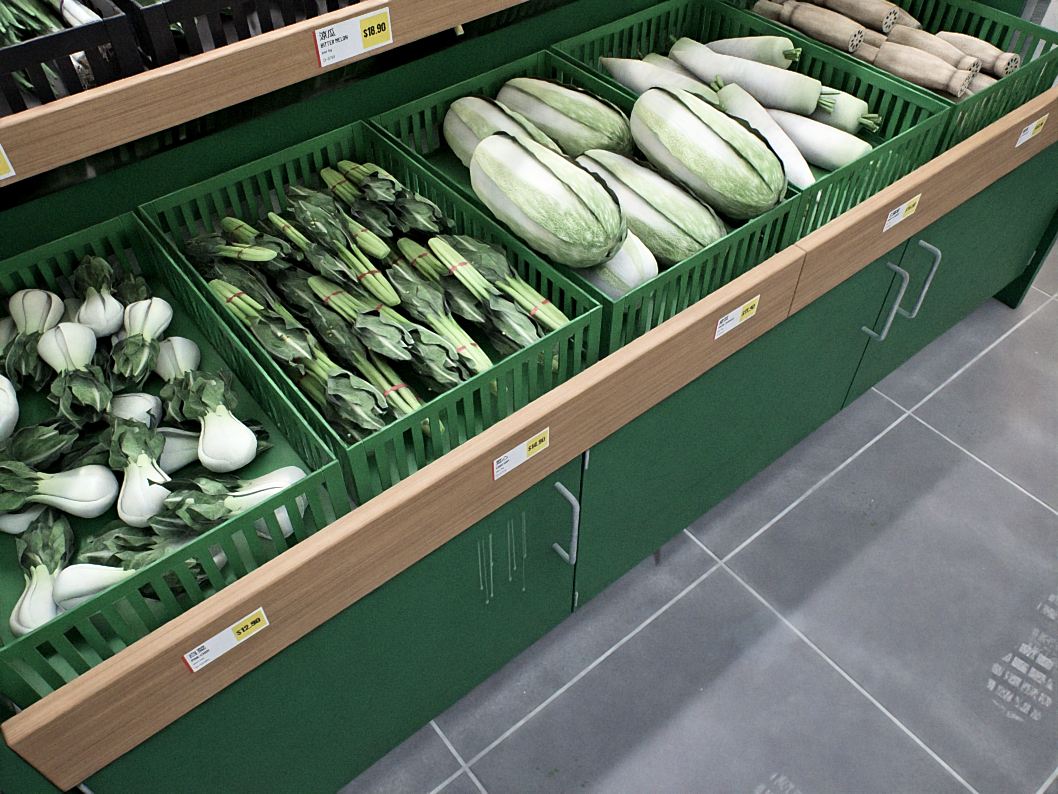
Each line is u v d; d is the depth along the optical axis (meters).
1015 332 2.118
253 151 1.365
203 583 0.893
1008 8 1.615
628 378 1.077
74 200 1.230
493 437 0.973
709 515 1.761
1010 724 1.473
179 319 1.209
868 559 1.691
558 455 1.078
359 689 1.153
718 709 1.492
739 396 1.404
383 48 0.878
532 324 1.075
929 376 2.020
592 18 1.660
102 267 1.152
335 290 1.096
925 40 1.560
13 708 0.841
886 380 2.012
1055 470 1.835
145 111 0.762
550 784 1.410
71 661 0.826
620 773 1.421
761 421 1.538
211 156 1.324
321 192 1.264
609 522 1.365
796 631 1.591
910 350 1.875
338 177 1.313
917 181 1.306
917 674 1.533
